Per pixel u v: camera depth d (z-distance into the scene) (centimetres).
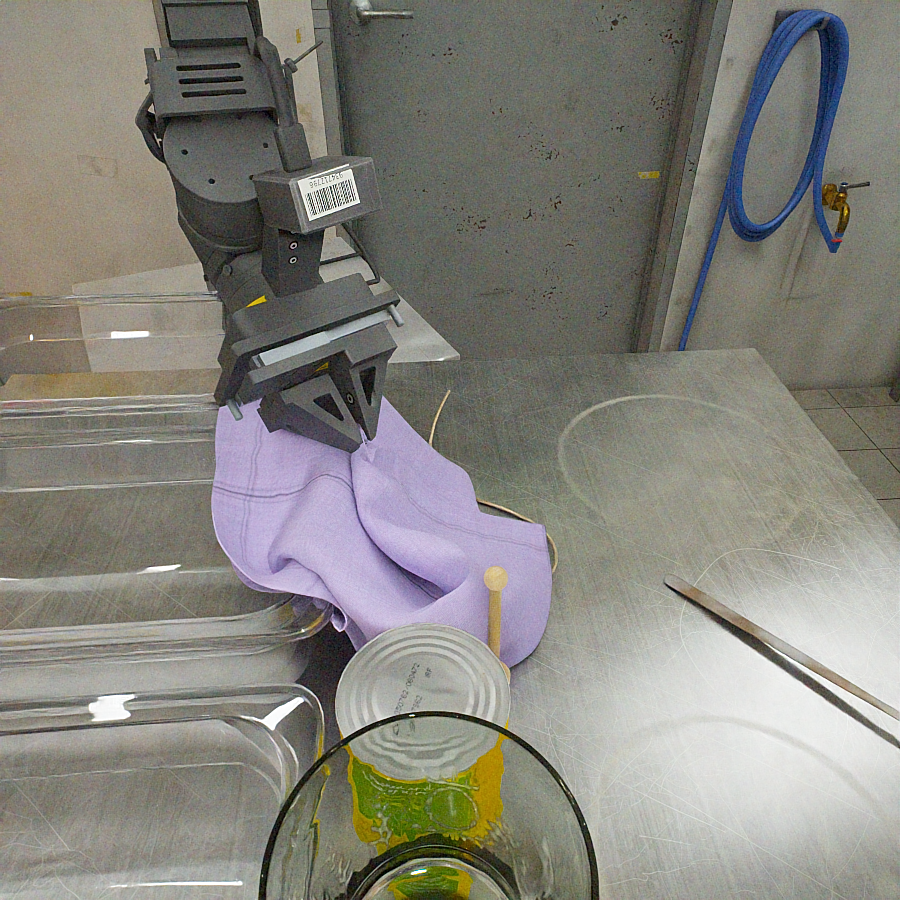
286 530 38.4
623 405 66.3
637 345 217.8
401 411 65.6
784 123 172.2
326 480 41.4
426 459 52.1
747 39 160.6
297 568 37.0
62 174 168.1
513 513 54.5
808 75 166.1
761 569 50.4
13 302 186.6
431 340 92.3
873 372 219.4
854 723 41.2
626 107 177.7
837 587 49.1
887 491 184.9
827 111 162.8
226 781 38.6
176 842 36.2
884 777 38.8
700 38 164.6
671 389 68.3
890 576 49.9
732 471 58.8
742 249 191.3
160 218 175.7
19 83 156.2
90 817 37.2
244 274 39.8
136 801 37.8
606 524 53.9
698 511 55.0
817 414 211.6
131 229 176.9
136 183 170.3
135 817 37.2
